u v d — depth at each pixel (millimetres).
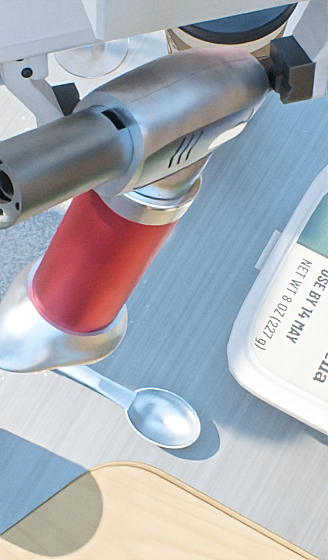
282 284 693
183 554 690
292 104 799
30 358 431
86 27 314
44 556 691
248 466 716
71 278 410
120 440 722
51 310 429
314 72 366
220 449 719
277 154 786
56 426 725
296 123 794
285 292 691
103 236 387
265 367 676
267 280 693
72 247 401
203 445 720
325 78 370
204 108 336
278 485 711
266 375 674
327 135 791
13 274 759
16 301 439
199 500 701
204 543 692
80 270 405
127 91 322
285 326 684
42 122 351
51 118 344
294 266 697
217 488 711
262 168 783
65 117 314
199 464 716
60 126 307
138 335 744
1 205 298
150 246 392
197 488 711
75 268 405
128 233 382
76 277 408
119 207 373
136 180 330
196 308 750
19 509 708
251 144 789
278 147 788
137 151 321
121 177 329
